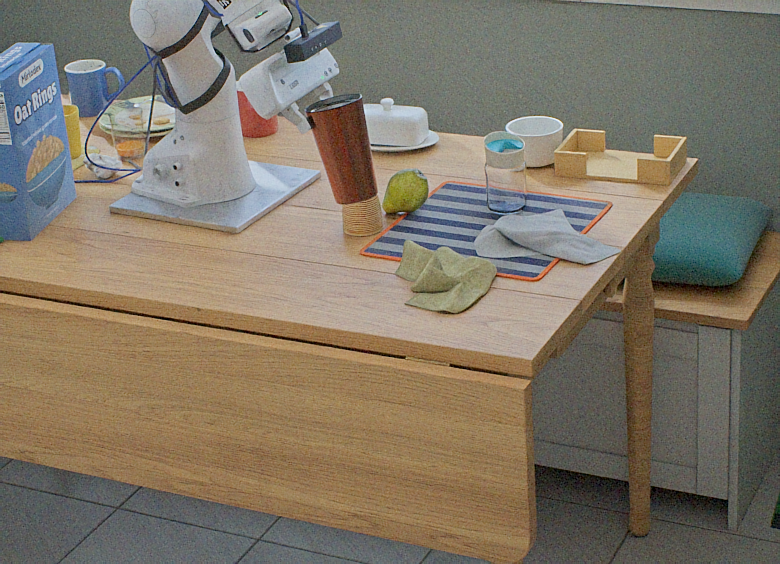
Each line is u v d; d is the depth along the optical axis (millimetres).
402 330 2496
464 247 2740
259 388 2590
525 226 2784
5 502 3583
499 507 2479
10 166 2845
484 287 2590
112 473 2807
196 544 3389
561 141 3036
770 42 3298
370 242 2784
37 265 2804
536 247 2690
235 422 2640
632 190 2914
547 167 3037
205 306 2617
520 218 2807
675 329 3175
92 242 2875
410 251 2656
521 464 2430
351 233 2821
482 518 2501
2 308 2764
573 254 2663
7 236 2906
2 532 3479
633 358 3130
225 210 2928
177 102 2884
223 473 2696
